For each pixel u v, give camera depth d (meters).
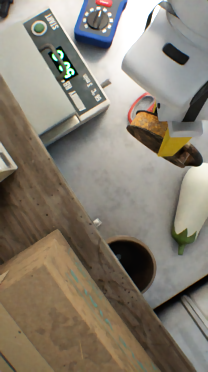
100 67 0.792
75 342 0.267
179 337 0.711
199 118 0.440
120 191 0.808
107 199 0.805
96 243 0.406
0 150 0.359
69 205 0.401
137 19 0.798
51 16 0.700
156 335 0.419
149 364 0.382
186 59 0.319
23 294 0.260
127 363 0.295
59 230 0.397
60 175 0.398
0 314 0.258
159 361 0.421
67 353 0.266
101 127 0.798
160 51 0.322
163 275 0.828
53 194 0.398
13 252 0.394
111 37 0.745
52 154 0.786
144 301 0.416
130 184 0.811
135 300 0.414
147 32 0.325
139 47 0.323
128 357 0.312
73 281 0.311
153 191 0.818
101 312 0.333
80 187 0.797
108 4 0.742
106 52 0.792
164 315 0.831
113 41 0.793
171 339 0.422
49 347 0.264
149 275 0.738
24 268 0.286
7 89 0.387
